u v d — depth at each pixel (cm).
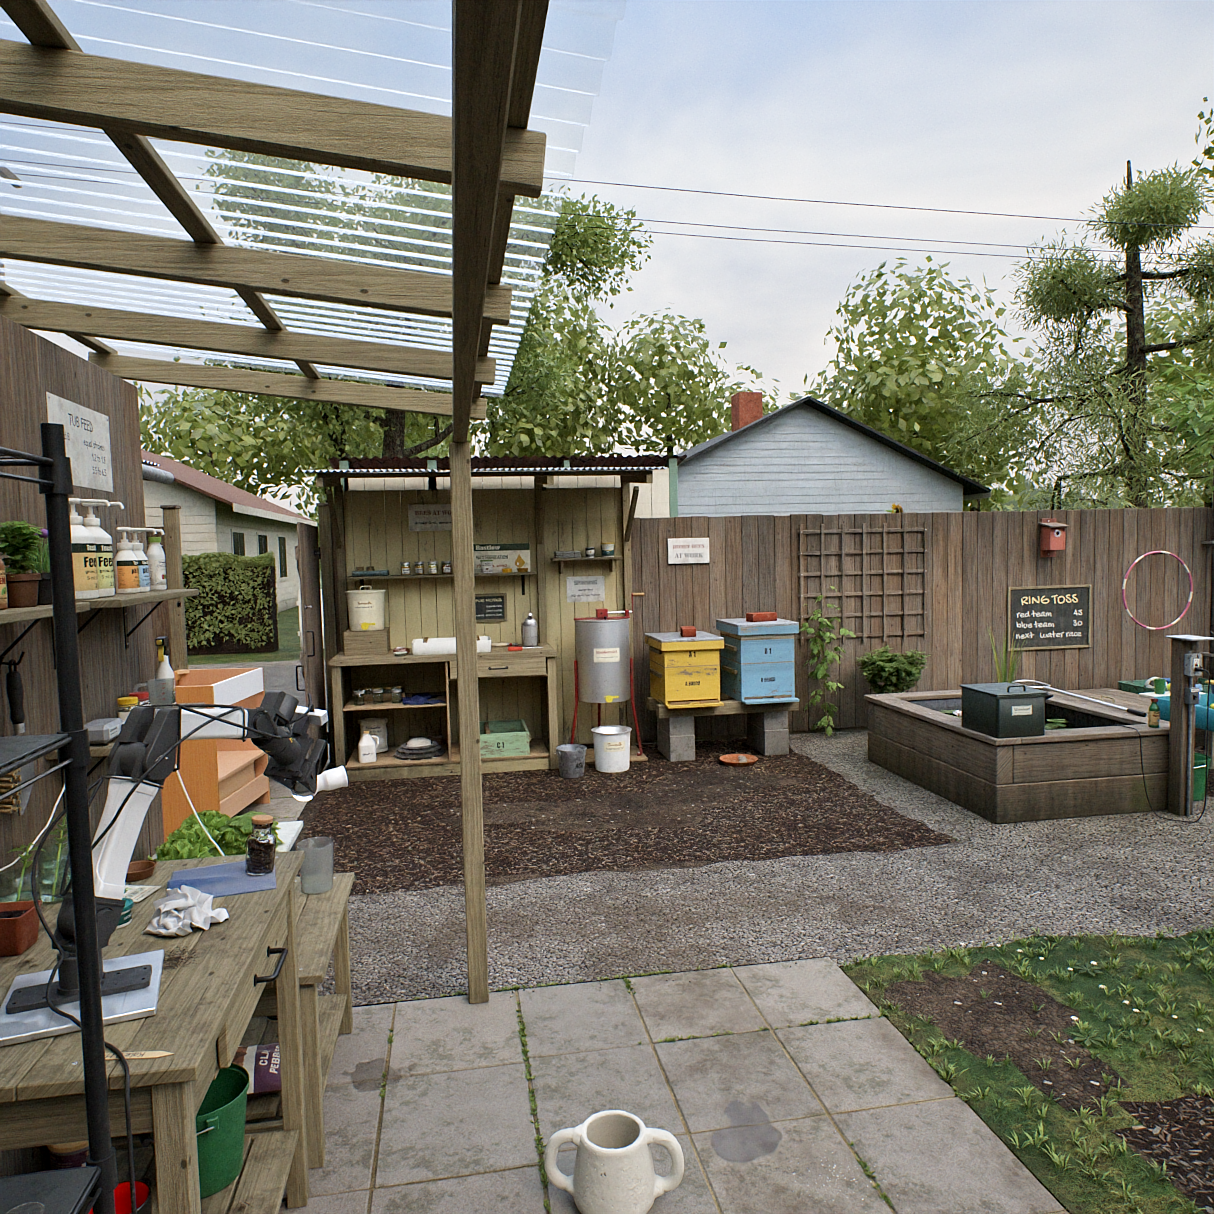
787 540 722.3
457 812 536.8
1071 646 769.8
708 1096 252.8
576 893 405.2
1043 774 491.8
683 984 318.1
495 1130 240.1
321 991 318.4
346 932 288.3
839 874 420.7
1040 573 762.3
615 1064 269.7
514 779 611.8
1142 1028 282.7
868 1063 267.0
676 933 360.5
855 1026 287.6
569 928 367.8
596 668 640.3
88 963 112.0
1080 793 496.5
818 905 385.1
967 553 749.7
